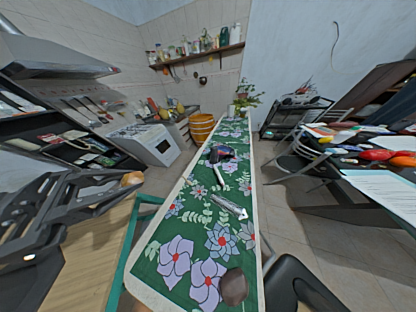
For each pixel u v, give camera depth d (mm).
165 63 1394
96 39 932
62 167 888
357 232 737
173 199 351
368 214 500
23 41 521
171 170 1525
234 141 628
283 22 951
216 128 836
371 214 489
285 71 1240
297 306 341
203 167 466
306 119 1681
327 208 609
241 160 475
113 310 191
